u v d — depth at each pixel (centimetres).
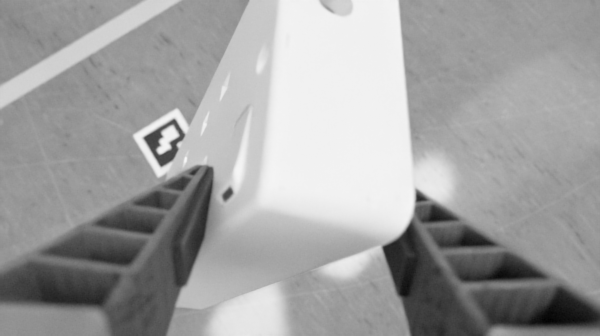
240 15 45.3
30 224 41.0
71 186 41.7
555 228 40.4
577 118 42.5
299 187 6.1
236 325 38.9
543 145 42.0
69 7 45.7
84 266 5.4
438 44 44.3
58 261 5.5
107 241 6.4
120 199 41.4
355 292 39.4
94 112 43.3
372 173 6.7
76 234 6.3
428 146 42.1
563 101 42.9
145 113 43.2
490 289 5.5
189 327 38.9
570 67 43.6
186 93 43.6
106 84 43.9
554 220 40.5
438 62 43.9
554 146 42.0
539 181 41.3
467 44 44.3
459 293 5.3
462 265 6.4
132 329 5.3
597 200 40.9
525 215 40.6
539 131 42.3
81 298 5.7
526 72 43.6
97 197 41.5
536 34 44.4
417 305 6.8
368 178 6.7
